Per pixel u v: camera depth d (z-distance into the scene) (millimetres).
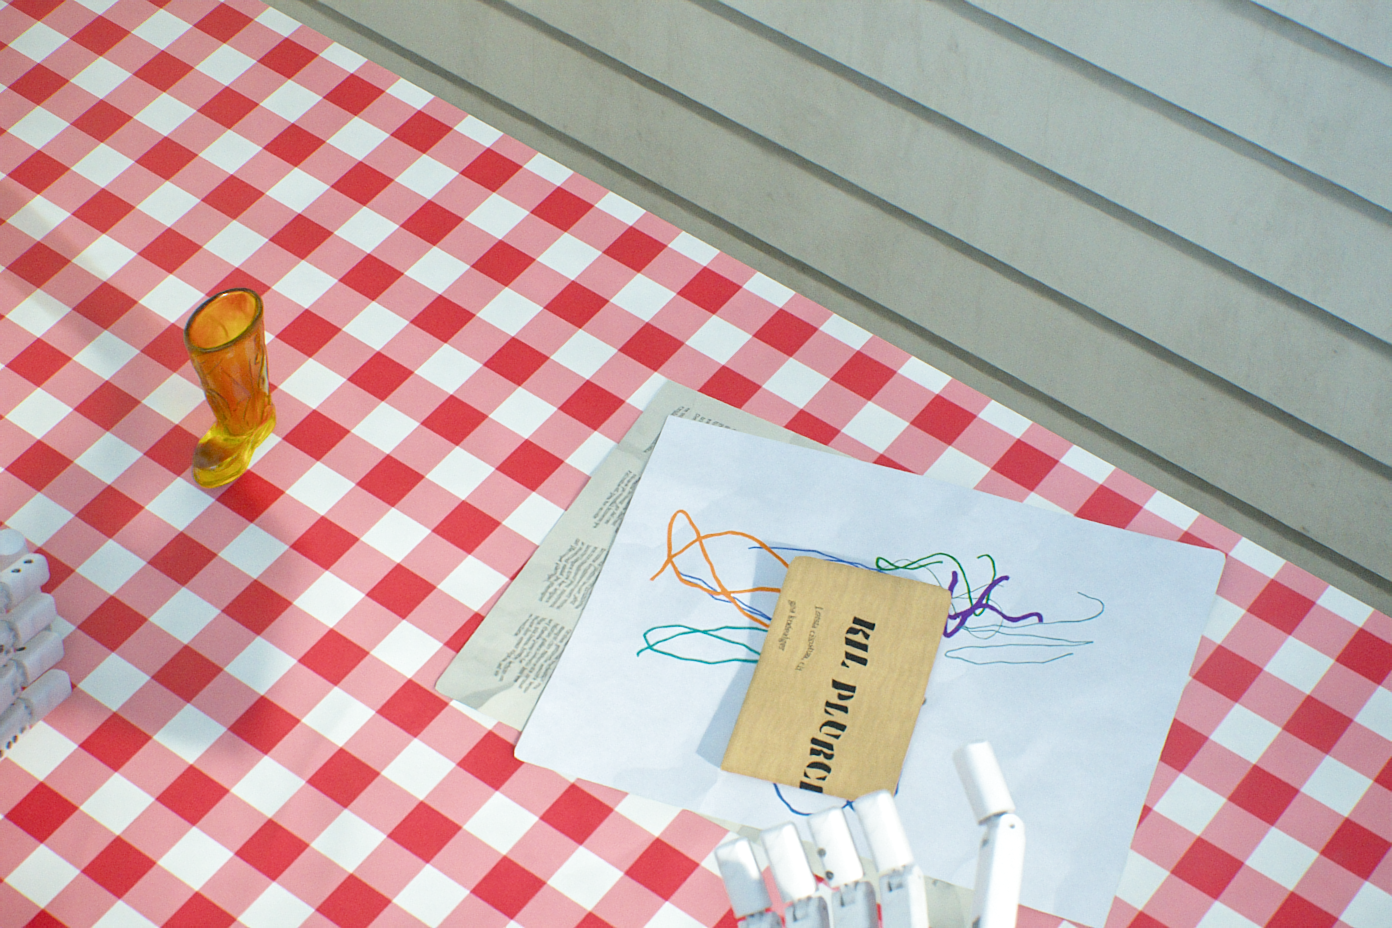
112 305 1582
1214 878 1367
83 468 1515
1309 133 1731
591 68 2132
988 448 1521
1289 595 1464
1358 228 1763
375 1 2236
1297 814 1387
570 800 1394
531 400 1541
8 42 1705
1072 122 1853
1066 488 1505
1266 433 1934
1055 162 1881
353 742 1414
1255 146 1776
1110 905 1358
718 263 1598
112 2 1724
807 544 1482
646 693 1429
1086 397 2016
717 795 1394
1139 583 1467
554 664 1440
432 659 1443
